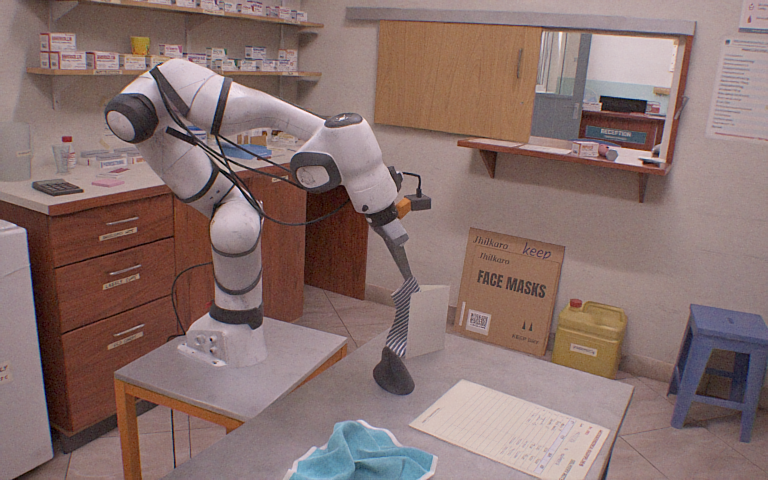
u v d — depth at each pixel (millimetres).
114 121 1193
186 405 1320
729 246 2618
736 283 2634
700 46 2510
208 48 2819
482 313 3195
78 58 2175
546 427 1079
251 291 1431
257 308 1454
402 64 3178
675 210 2701
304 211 2912
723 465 2248
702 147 2591
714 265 2665
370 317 3399
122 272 2024
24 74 2185
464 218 3227
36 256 1876
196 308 2407
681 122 2612
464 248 3264
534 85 2864
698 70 2534
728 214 2594
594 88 8451
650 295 2834
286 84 3415
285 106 1239
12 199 1863
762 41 2390
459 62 3023
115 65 2317
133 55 2378
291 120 1247
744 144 2506
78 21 2326
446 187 3241
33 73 2214
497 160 3070
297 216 2867
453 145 3170
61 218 1826
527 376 1263
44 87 2263
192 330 1490
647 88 8107
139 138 1218
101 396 2082
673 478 2163
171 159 1312
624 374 2929
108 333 2061
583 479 943
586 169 2861
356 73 3364
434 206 3300
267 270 2752
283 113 1241
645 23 2560
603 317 2820
